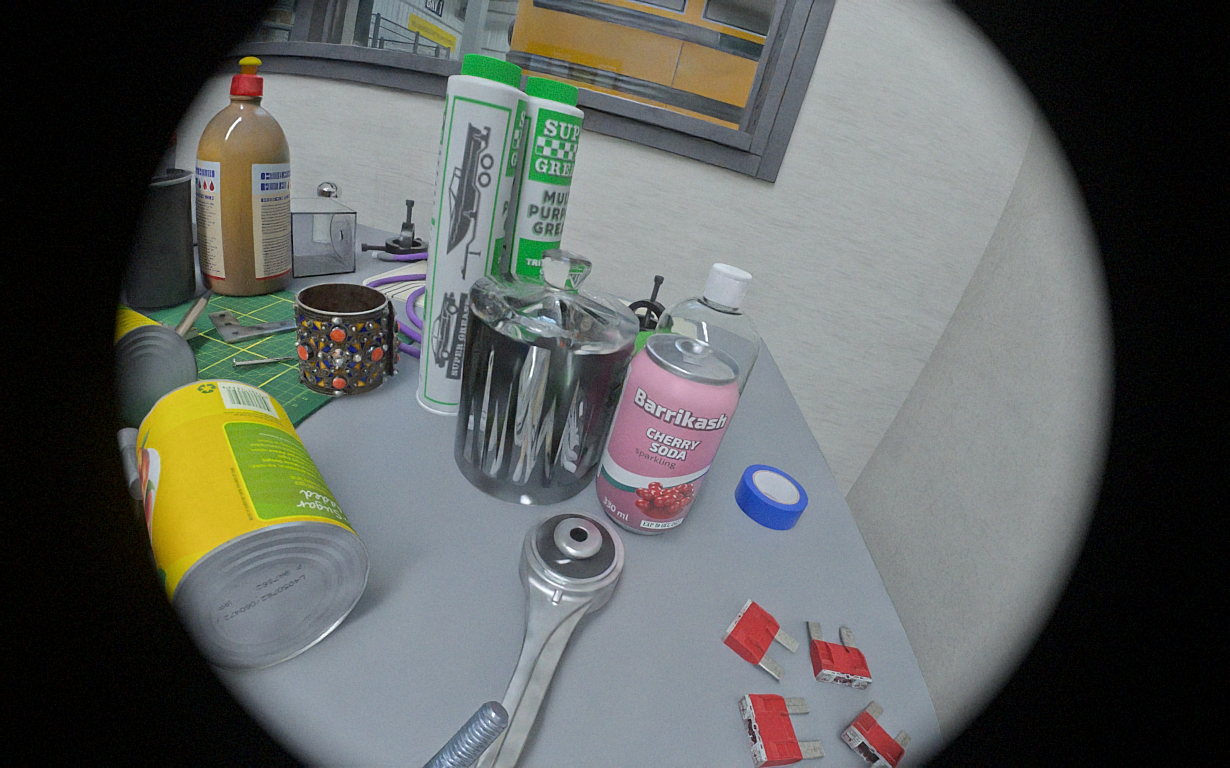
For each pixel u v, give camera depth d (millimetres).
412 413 315
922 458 666
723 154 624
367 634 173
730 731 174
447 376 309
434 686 162
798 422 466
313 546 142
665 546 264
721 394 223
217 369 287
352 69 629
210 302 364
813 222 656
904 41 532
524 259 308
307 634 155
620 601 222
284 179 378
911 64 544
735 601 239
